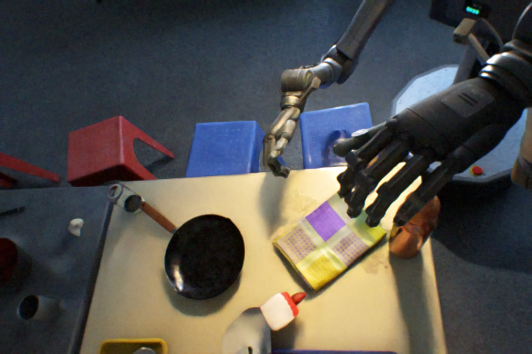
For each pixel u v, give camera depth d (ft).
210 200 3.395
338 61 3.864
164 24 8.350
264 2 7.882
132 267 3.288
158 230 3.388
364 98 6.255
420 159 1.159
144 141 5.756
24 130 7.919
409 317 2.607
